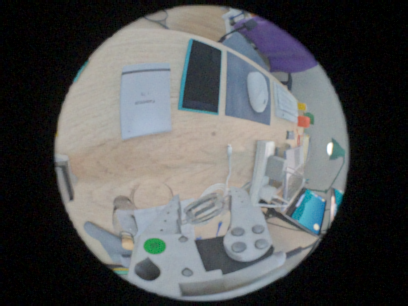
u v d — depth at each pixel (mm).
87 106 109
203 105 205
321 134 623
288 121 452
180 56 169
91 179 134
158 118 169
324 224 320
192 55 169
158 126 172
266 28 357
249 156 320
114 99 135
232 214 60
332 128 501
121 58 116
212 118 234
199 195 258
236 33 531
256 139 323
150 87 150
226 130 258
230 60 221
